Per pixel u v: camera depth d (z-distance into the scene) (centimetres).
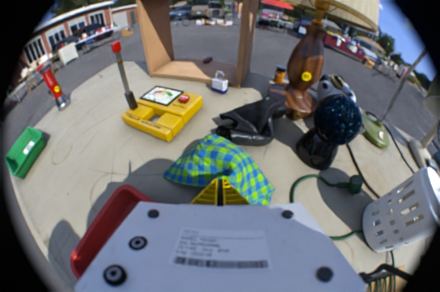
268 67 249.5
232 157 17.8
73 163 23.9
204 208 7.8
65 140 27.8
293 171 26.0
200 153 19.9
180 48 317.2
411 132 182.5
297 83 32.6
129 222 6.0
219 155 18.2
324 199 22.5
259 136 27.2
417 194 9.2
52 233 14.0
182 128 31.5
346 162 27.8
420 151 28.0
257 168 21.4
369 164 27.7
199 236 5.7
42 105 179.0
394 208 12.8
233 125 28.8
